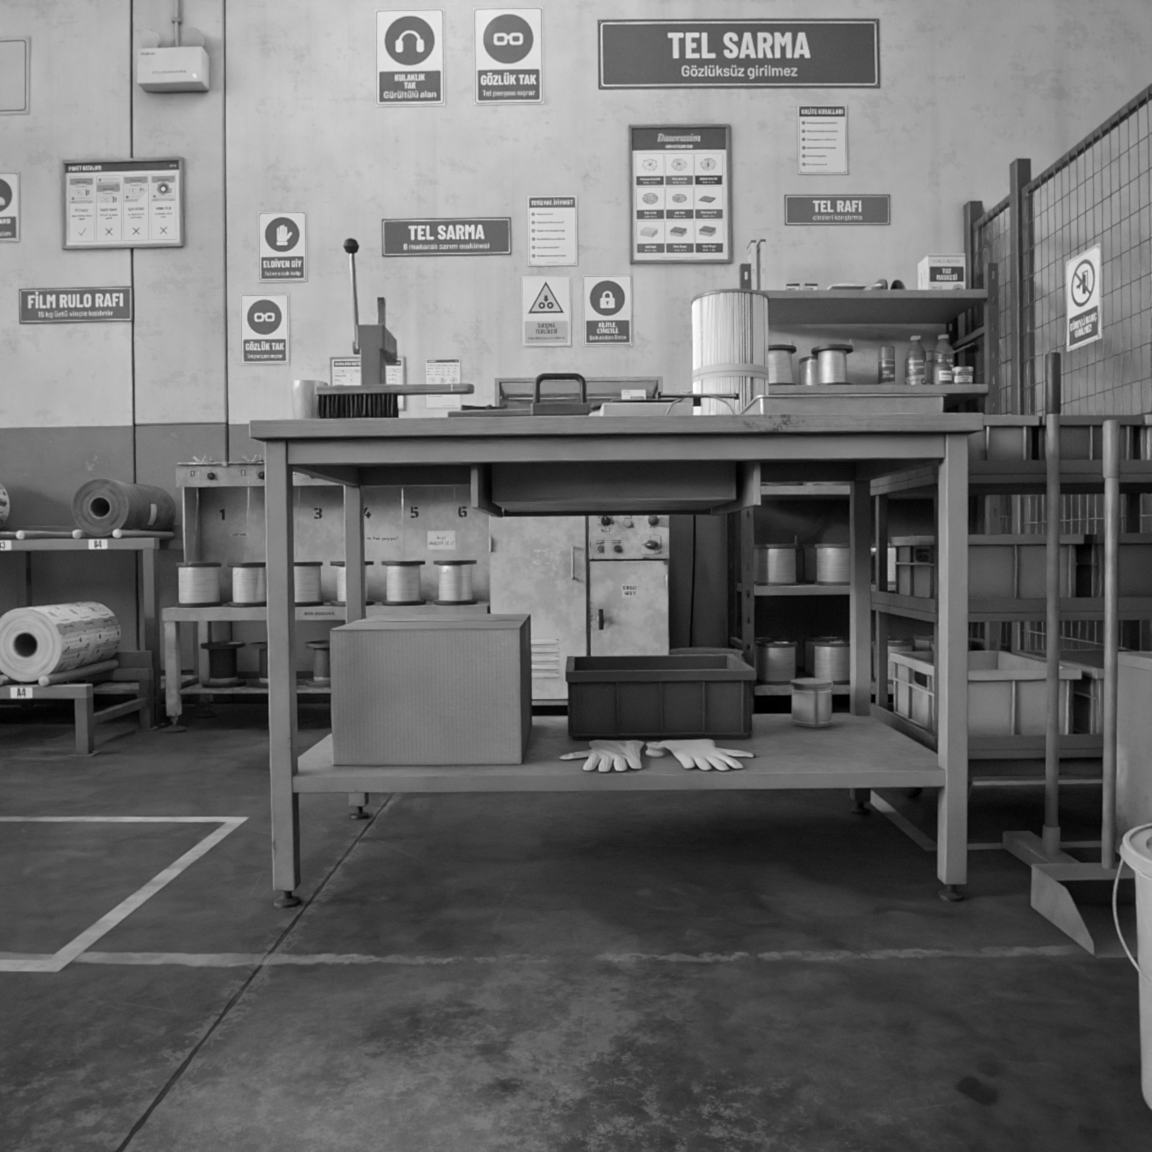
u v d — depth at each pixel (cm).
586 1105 108.0
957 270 371.1
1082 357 398.5
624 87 396.3
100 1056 118.7
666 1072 114.8
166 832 216.5
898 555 243.0
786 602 401.4
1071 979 137.5
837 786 169.4
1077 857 192.1
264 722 358.5
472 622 191.5
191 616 336.8
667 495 182.2
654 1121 104.8
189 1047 121.1
